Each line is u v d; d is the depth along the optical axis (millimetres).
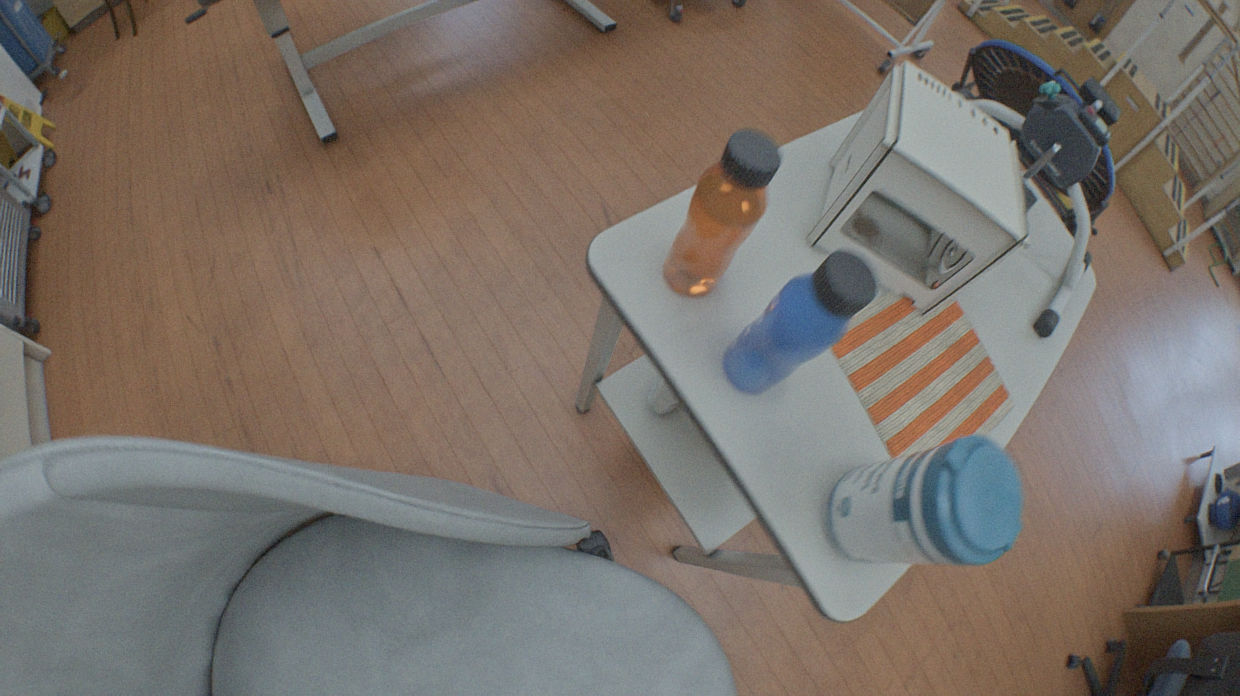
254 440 1220
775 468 494
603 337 775
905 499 341
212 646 591
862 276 328
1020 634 1021
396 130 1589
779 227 598
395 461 1215
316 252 1418
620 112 1630
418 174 1520
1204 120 1613
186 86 1737
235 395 1261
